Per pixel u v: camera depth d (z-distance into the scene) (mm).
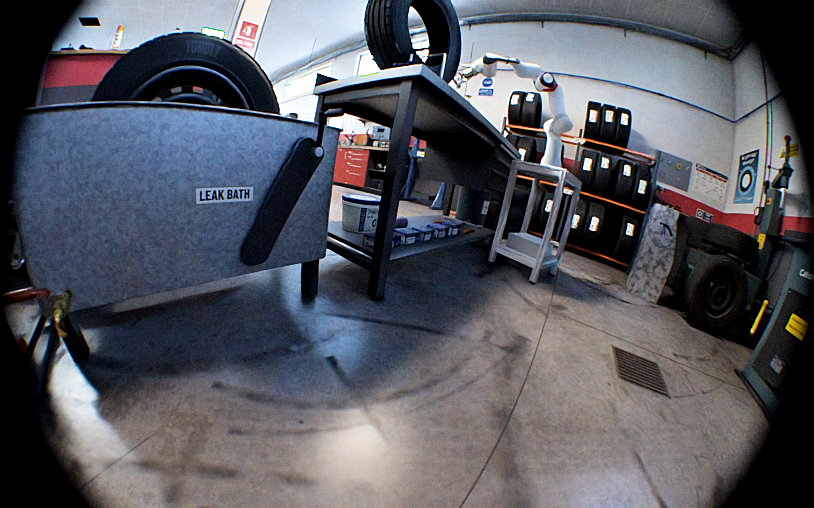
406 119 754
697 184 1845
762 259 752
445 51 1191
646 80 1986
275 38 4682
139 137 301
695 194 1892
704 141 1634
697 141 1713
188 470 221
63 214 192
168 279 445
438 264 1518
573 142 2788
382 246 888
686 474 209
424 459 385
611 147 2266
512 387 608
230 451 296
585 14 2190
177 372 401
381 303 959
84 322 342
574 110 2814
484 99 3637
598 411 501
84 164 211
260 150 557
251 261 612
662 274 1411
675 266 2214
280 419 404
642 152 2321
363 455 375
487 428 470
